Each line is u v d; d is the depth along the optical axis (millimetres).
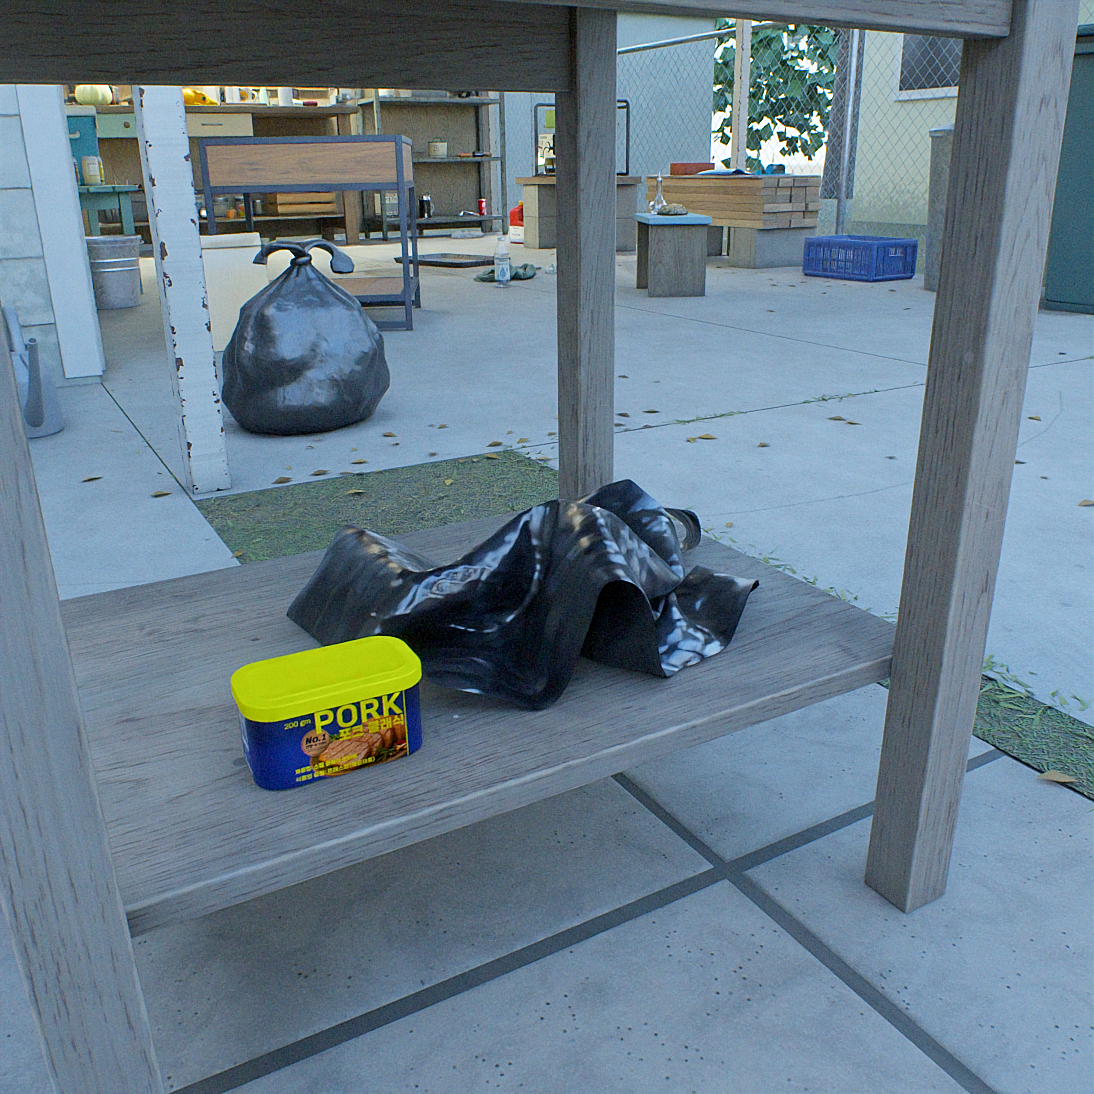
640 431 1894
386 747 523
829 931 654
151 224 1445
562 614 575
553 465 1685
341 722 506
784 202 4802
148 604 725
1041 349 2691
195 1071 555
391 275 4777
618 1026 583
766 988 609
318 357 1846
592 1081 548
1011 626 1079
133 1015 395
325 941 651
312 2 707
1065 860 716
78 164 4594
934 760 625
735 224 4911
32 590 328
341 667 522
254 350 1825
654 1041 573
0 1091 543
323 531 1395
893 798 656
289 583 759
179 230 1431
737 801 790
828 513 1437
